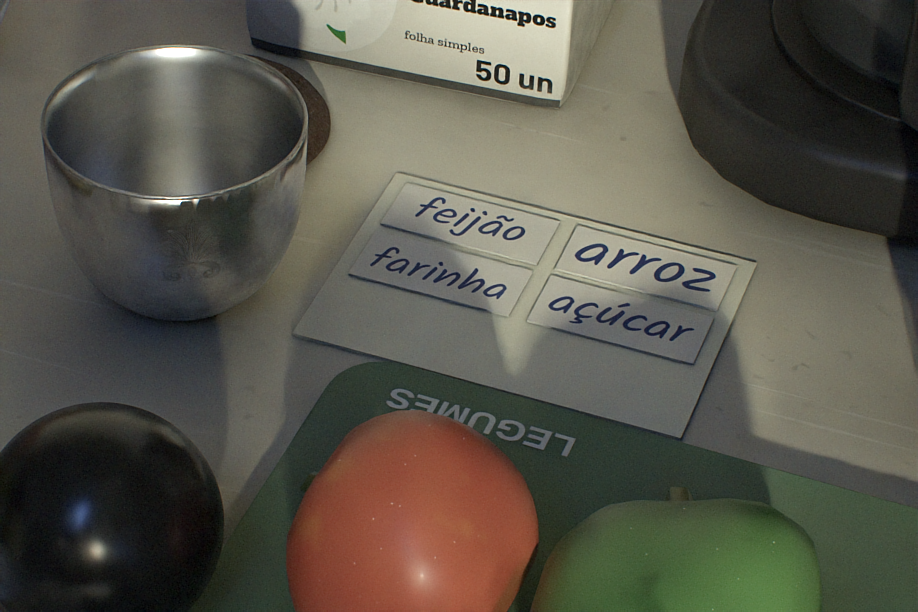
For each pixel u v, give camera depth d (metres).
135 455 0.627
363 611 0.615
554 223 0.807
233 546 0.678
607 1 0.894
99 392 0.738
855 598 0.673
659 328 0.768
